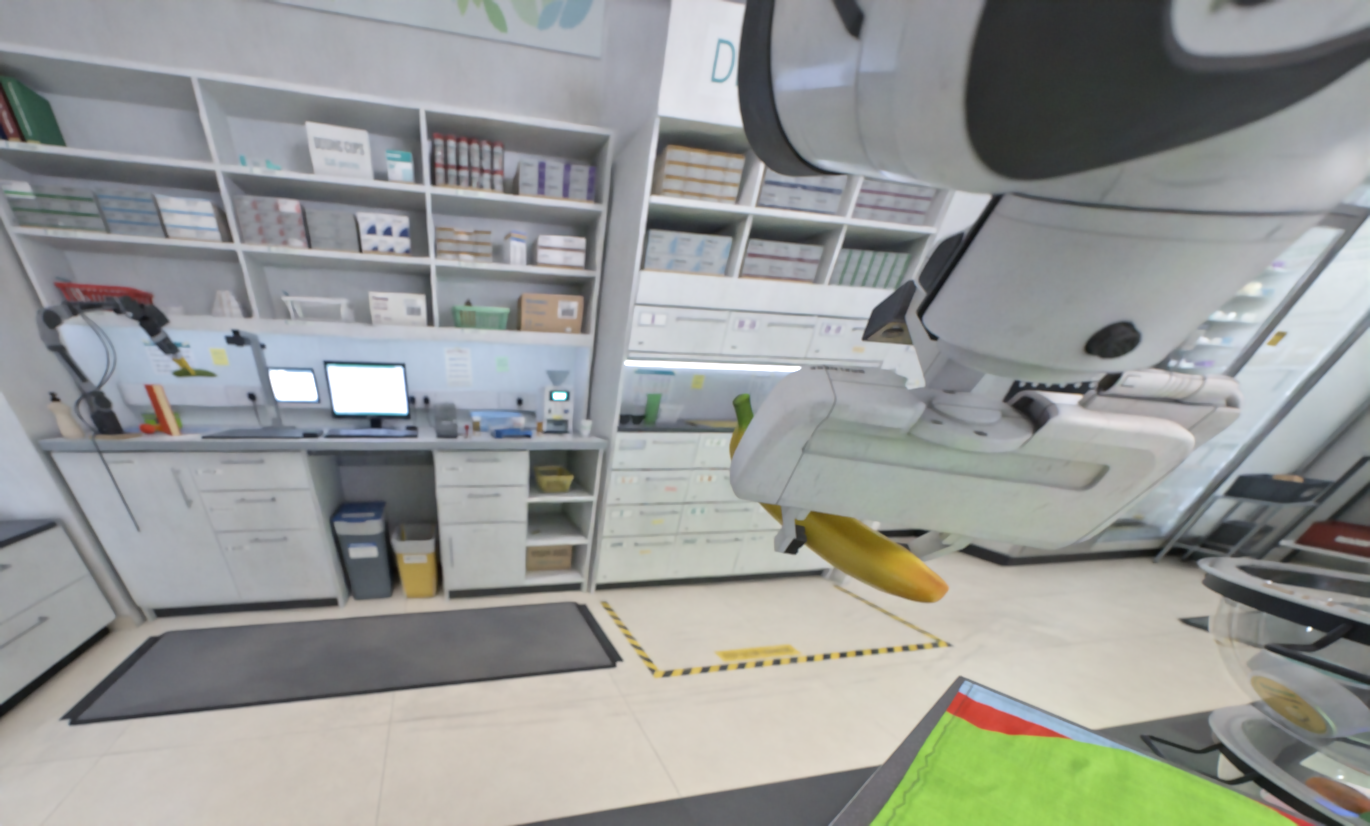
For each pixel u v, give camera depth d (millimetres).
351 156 1665
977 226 177
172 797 1268
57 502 1741
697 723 1600
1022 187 123
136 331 1969
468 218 1976
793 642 2124
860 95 133
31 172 1646
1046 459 209
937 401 218
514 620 2236
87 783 1304
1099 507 215
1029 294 158
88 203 1585
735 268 1771
